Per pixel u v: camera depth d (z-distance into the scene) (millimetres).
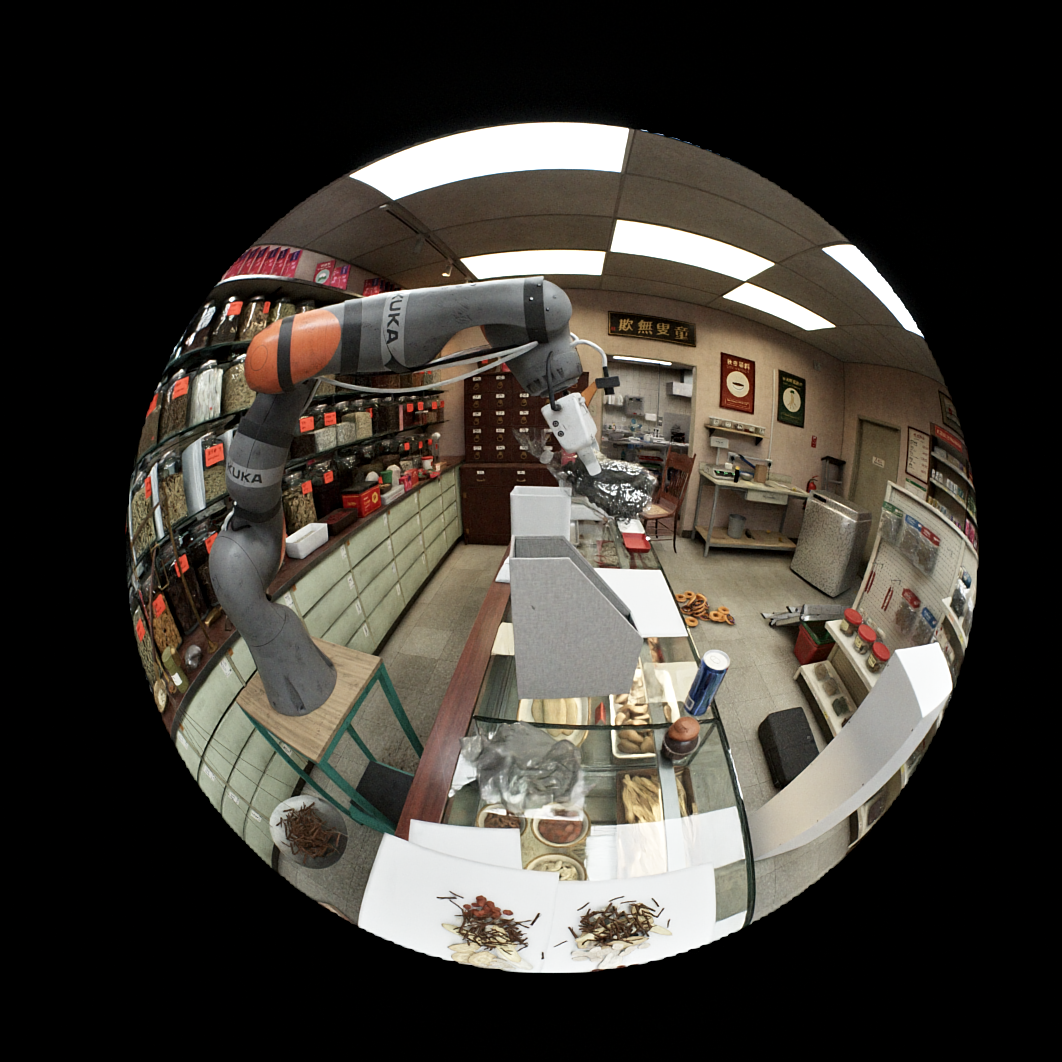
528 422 3201
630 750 675
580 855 523
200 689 455
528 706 839
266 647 462
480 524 3499
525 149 446
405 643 2099
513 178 752
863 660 1083
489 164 568
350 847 693
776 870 493
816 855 414
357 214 708
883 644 995
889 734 312
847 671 1360
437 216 1071
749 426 3251
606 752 887
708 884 218
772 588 2778
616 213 1136
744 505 3661
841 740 537
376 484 1863
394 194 644
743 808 948
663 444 5352
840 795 383
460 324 350
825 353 2593
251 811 399
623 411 7439
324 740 478
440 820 362
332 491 1742
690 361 3030
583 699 855
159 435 313
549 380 372
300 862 150
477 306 336
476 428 3254
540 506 1091
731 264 1466
